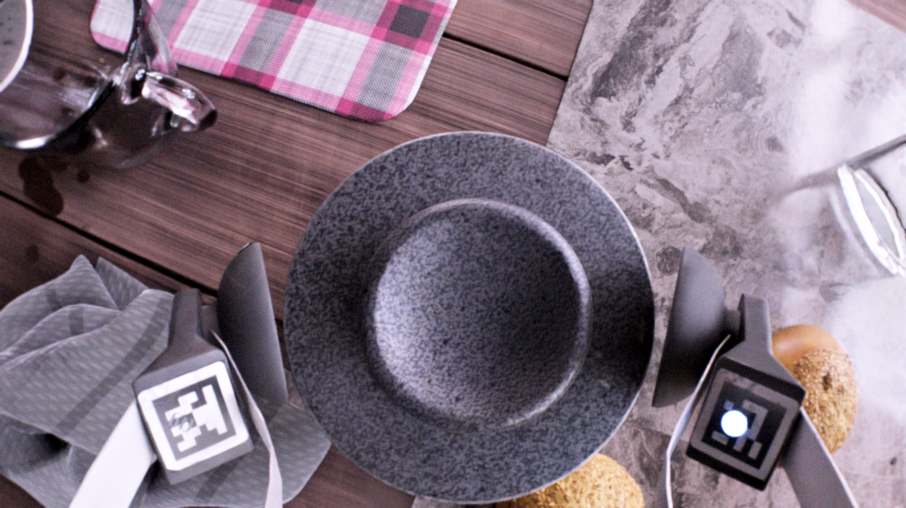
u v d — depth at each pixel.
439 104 0.266
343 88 0.265
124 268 0.253
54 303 0.227
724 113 0.270
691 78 0.272
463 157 0.142
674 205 0.264
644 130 0.268
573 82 0.269
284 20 0.269
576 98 0.268
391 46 0.268
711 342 0.113
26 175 0.256
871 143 0.273
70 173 0.258
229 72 0.265
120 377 0.207
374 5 0.271
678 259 0.261
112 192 0.257
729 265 0.261
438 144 0.142
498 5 0.274
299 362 0.135
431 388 0.125
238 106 0.264
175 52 0.265
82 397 0.197
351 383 0.135
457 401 0.124
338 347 0.136
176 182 0.259
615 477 0.223
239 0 0.270
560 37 0.273
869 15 0.284
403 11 0.271
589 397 0.136
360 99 0.264
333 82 0.265
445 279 0.131
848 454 0.251
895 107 0.277
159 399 0.093
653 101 0.270
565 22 0.274
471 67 0.269
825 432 0.216
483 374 0.128
